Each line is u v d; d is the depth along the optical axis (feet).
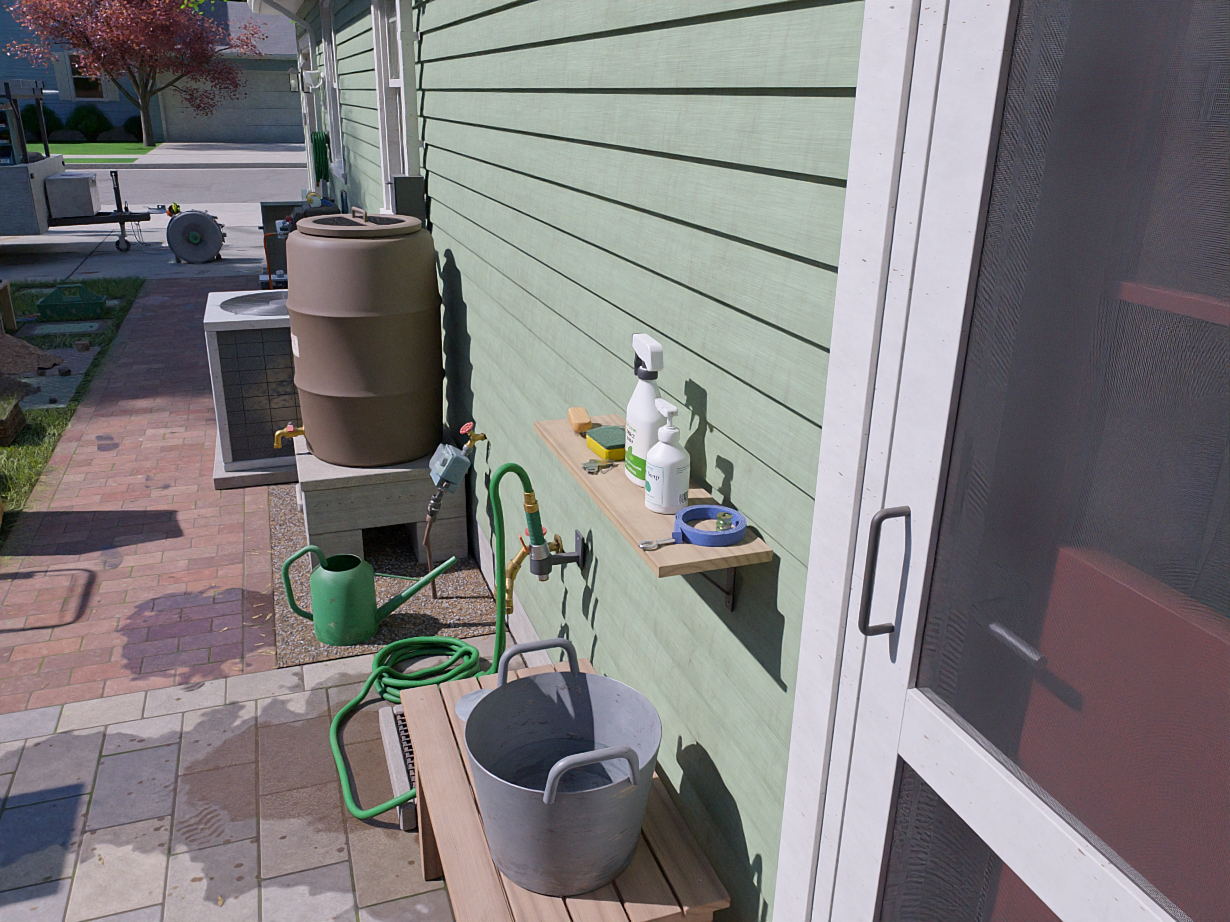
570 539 7.982
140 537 12.786
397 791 7.885
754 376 4.573
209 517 13.423
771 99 4.231
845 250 3.671
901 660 3.666
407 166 12.794
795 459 4.301
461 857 5.416
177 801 8.071
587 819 4.888
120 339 22.782
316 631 10.428
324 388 11.328
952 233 3.150
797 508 4.360
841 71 3.655
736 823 5.351
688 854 5.467
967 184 3.059
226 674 9.832
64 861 7.423
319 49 28.741
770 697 4.789
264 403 14.351
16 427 16.398
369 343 11.093
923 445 3.406
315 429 11.671
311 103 38.510
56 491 14.195
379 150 17.686
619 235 6.134
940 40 3.103
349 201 24.707
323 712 9.255
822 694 4.183
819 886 4.456
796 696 4.410
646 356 5.043
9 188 30.215
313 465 11.751
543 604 9.088
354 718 9.176
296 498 14.073
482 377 10.861
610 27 5.892
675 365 5.511
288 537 12.844
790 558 4.495
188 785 8.258
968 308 3.143
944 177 3.158
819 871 4.441
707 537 4.549
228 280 30.027
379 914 6.998
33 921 6.887
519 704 5.724
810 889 4.499
